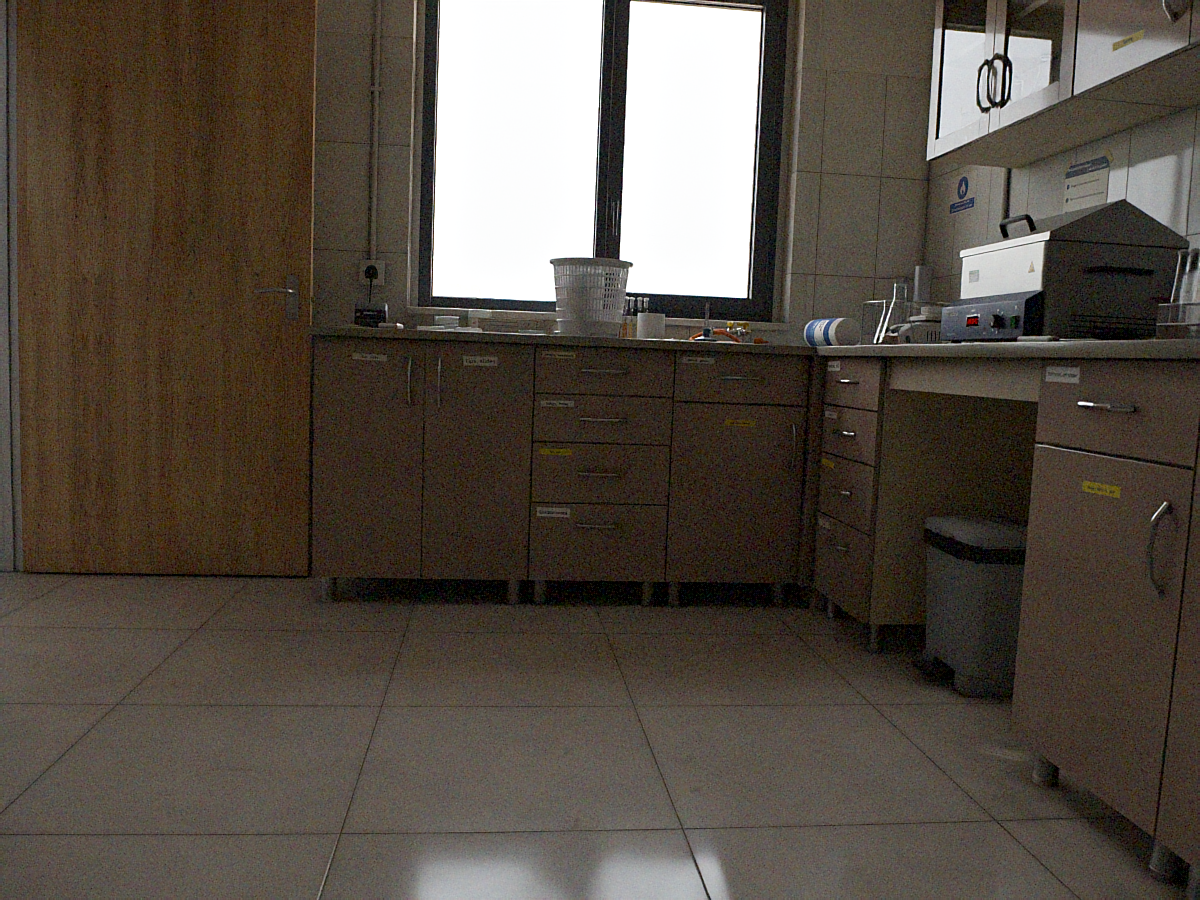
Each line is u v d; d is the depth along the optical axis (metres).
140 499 3.290
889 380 2.674
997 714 2.297
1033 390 1.950
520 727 2.109
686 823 1.697
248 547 3.355
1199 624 1.424
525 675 2.456
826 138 3.699
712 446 3.138
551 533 3.108
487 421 3.047
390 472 3.029
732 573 3.190
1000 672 2.409
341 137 3.497
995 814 1.770
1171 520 1.493
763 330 3.748
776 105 3.783
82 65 3.122
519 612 3.057
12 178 3.171
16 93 3.104
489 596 3.243
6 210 3.168
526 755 1.962
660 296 3.787
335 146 3.498
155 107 3.166
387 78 3.494
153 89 3.159
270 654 2.534
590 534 3.122
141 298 3.223
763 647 2.781
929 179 3.751
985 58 2.697
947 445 2.713
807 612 3.197
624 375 3.081
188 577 3.325
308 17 3.199
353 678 2.378
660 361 3.090
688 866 1.550
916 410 2.692
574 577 3.131
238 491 3.331
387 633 2.770
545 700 2.282
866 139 3.717
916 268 3.558
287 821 1.641
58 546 3.270
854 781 1.895
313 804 1.708
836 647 2.807
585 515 3.114
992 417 2.720
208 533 3.332
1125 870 1.576
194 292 3.243
